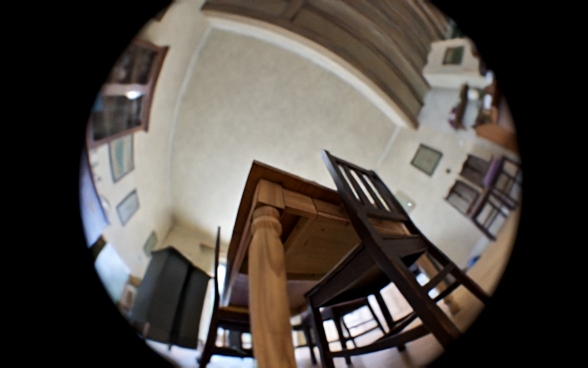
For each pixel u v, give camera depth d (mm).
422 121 2275
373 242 326
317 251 646
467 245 998
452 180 1522
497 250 313
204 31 1214
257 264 238
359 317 1709
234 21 1148
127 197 1120
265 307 167
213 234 3505
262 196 412
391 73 1923
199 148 2395
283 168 2958
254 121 2404
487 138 880
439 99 1830
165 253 749
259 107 2299
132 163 1144
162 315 379
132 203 1266
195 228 3305
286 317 164
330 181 3314
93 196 348
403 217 555
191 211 3027
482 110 854
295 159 2911
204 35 1287
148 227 1817
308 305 463
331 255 691
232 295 1011
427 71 1745
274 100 2287
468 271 684
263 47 1743
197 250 3045
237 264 564
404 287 197
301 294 1156
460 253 1058
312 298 469
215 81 1874
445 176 1665
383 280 577
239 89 2060
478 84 807
